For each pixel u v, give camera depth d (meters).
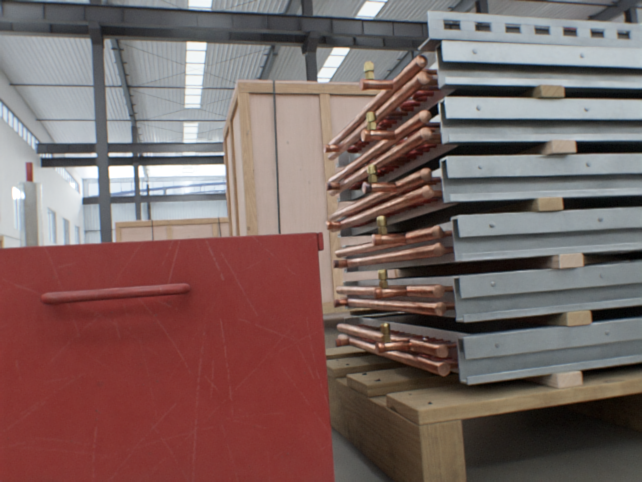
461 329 0.910
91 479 0.519
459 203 0.848
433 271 1.163
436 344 0.783
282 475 0.564
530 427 1.030
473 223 0.771
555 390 0.767
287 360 0.575
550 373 0.782
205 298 0.559
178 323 0.550
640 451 0.862
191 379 0.549
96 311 0.532
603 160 0.838
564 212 0.810
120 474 0.526
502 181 0.813
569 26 0.841
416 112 0.942
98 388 0.527
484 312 0.788
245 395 0.561
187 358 0.550
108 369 0.531
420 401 0.758
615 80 0.879
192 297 0.555
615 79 0.879
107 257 0.538
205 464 0.546
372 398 0.889
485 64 0.821
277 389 0.570
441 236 0.789
